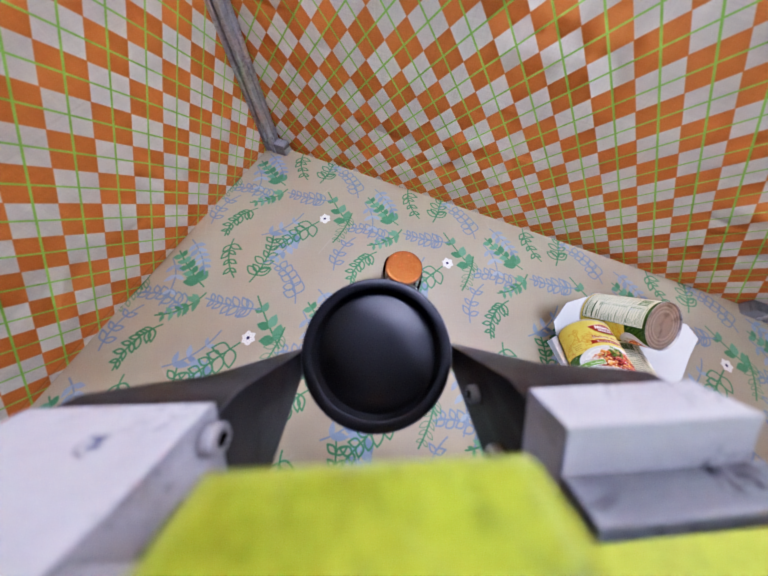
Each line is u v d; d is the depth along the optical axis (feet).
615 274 1.786
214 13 1.310
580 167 1.387
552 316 1.607
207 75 1.425
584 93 1.116
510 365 0.232
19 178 0.923
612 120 1.160
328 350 0.313
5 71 0.812
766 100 0.930
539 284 1.703
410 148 1.678
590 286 1.727
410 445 1.245
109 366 1.297
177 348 1.360
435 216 1.895
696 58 0.911
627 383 0.171
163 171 1.392
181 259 1.591
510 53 1.094
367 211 1.869
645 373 0.197
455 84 1.270
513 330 1.547
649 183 1.326
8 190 0.908
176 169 1.455
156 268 1.552
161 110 1.277
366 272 1.647
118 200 1.243
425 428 1.282
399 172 1.884
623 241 1.682
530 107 1.236
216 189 1.760
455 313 1.568
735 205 1.261
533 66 1.102
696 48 0.891
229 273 1.573
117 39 1.033
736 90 0.939
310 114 1.733
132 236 1.362
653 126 1.123
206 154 1.595
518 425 0.181
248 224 1.743
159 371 1.305
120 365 1.303
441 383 0.298
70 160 1.034
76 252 1.160
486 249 1.797
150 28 1.118
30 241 1.007
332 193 1.920
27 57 0.842
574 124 1.229
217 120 1.582
